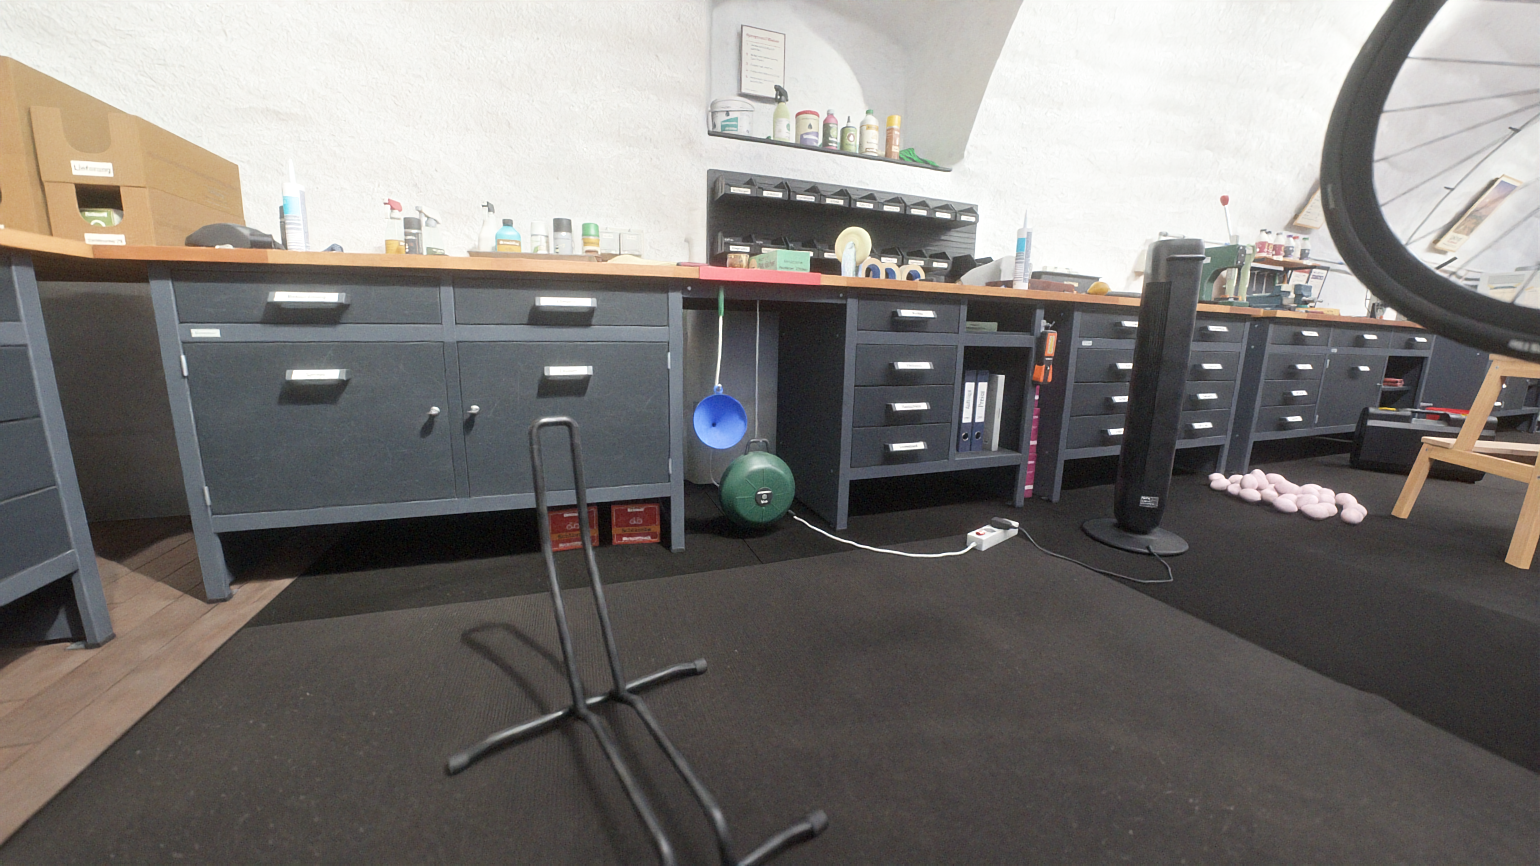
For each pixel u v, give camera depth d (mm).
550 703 890
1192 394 2233
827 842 647
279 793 684
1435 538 1688
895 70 2633
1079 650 1064
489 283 1258
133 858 583
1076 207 2662
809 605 1246
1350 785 718
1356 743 797
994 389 1961
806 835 641
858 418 1678
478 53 1605
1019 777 747
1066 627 1151
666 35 1733
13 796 655
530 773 742
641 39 1718
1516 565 1463
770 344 2243
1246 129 2672
